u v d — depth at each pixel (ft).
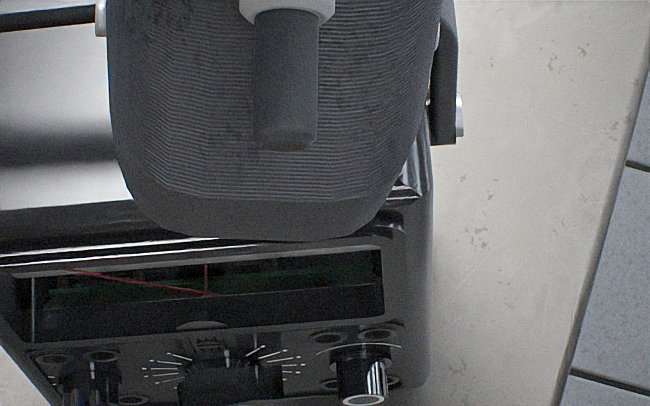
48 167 1.053
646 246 4.618
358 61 0.646
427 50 0.662
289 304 1.227
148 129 0.661
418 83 0.667
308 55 0.600
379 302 1.221
